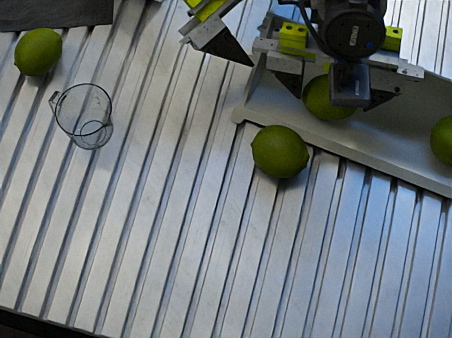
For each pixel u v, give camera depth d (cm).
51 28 102.3
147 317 86.6
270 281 88.1
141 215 91.5
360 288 87.6
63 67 99.8
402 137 94.6
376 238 89.9
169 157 94.4
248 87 94.2
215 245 89.9
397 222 90.7
